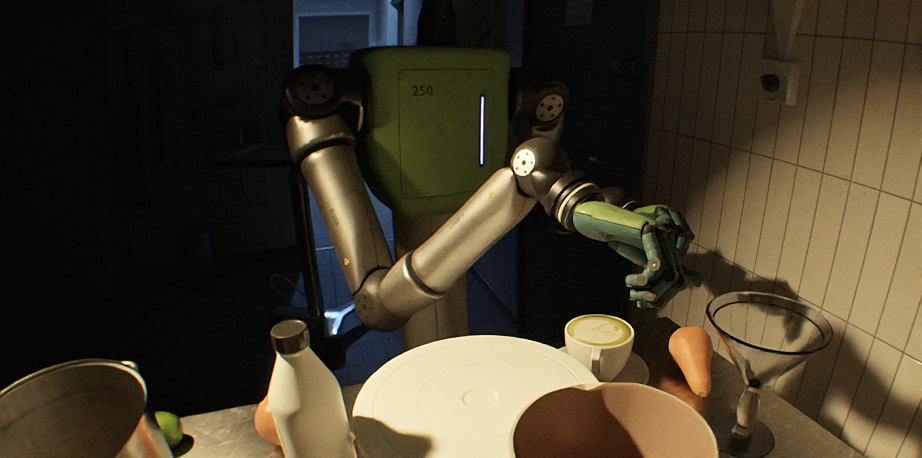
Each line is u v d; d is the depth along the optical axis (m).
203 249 2.724
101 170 2.138
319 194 0.689
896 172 0.810
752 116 1.084
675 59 1.271
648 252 0.504
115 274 2.298
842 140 0.897
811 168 0.973
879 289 0.877
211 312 2.452
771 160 1.060
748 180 1.129
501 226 0.615
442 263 0.640
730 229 1.206
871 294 0.894
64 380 0.342
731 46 1.095
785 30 0.934
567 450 0.385
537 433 0.356
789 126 1.001
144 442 0.308
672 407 0.369
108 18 2.012
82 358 1.818
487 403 0.529
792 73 0.937
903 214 0.812
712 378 0.745
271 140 2.968
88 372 0.359
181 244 2.835
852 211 0.905
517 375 0.580
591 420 0.390
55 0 1.716
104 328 2.107
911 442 0.843
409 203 0.837
